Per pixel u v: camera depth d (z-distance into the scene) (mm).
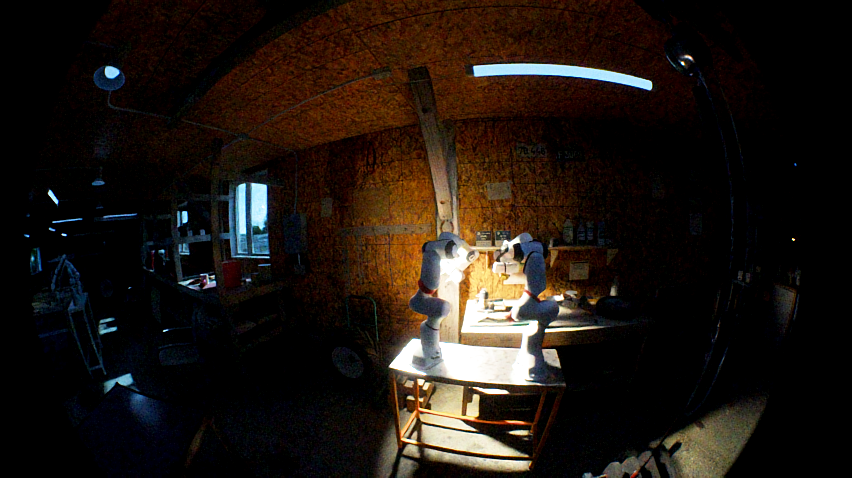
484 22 759
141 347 1676
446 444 1308
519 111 1728
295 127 1866
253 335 2121
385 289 2351
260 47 576
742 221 870
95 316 1598
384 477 1011
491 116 1885
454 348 1403
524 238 1252
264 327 2364
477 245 1982
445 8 687
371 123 2019
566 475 774
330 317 2591
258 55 810
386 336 2401
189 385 1464
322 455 1149
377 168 2263
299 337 2655
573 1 469
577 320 1375
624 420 1007
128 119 656
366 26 792
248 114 1411
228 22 492
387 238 2296
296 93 1306
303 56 936
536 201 1879
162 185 2418
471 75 998
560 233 1839
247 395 1646
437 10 703
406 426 1399
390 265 2312
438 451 1245
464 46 967
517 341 1388
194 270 2994
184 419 333
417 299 1284
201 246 3473
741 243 907
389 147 2210
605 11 438
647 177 1496
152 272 2704
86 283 1842
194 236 2436
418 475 1031
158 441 193
